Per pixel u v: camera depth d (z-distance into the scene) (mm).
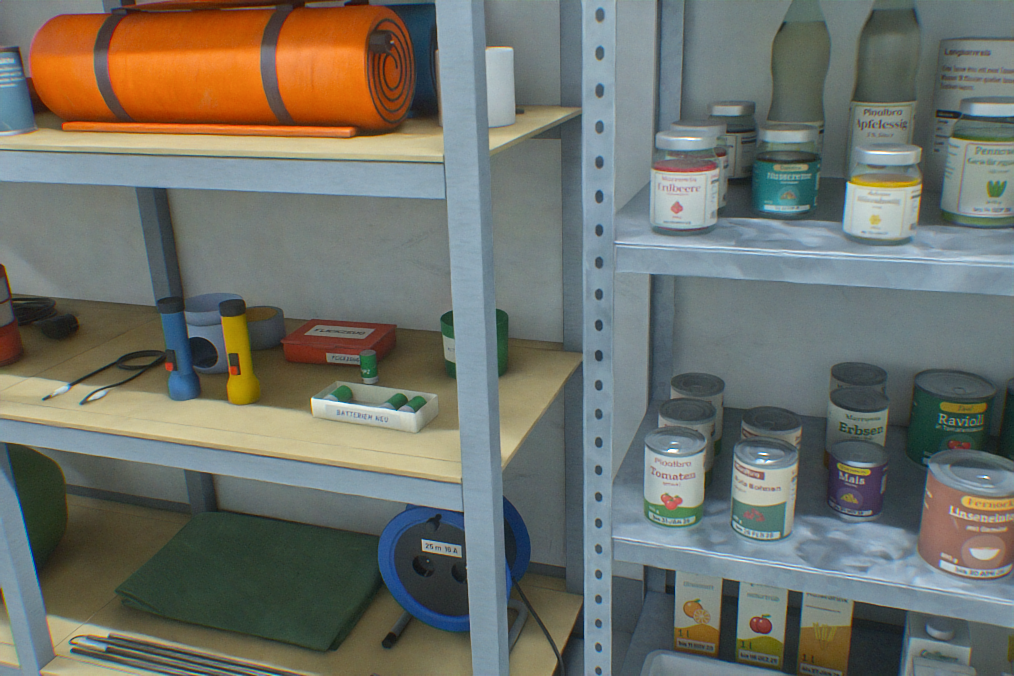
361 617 1666
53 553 1901
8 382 1501
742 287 1462
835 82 1319
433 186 1030
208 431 1301
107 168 1171
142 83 1227
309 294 1739
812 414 1494
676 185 1019
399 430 1282
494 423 1126
